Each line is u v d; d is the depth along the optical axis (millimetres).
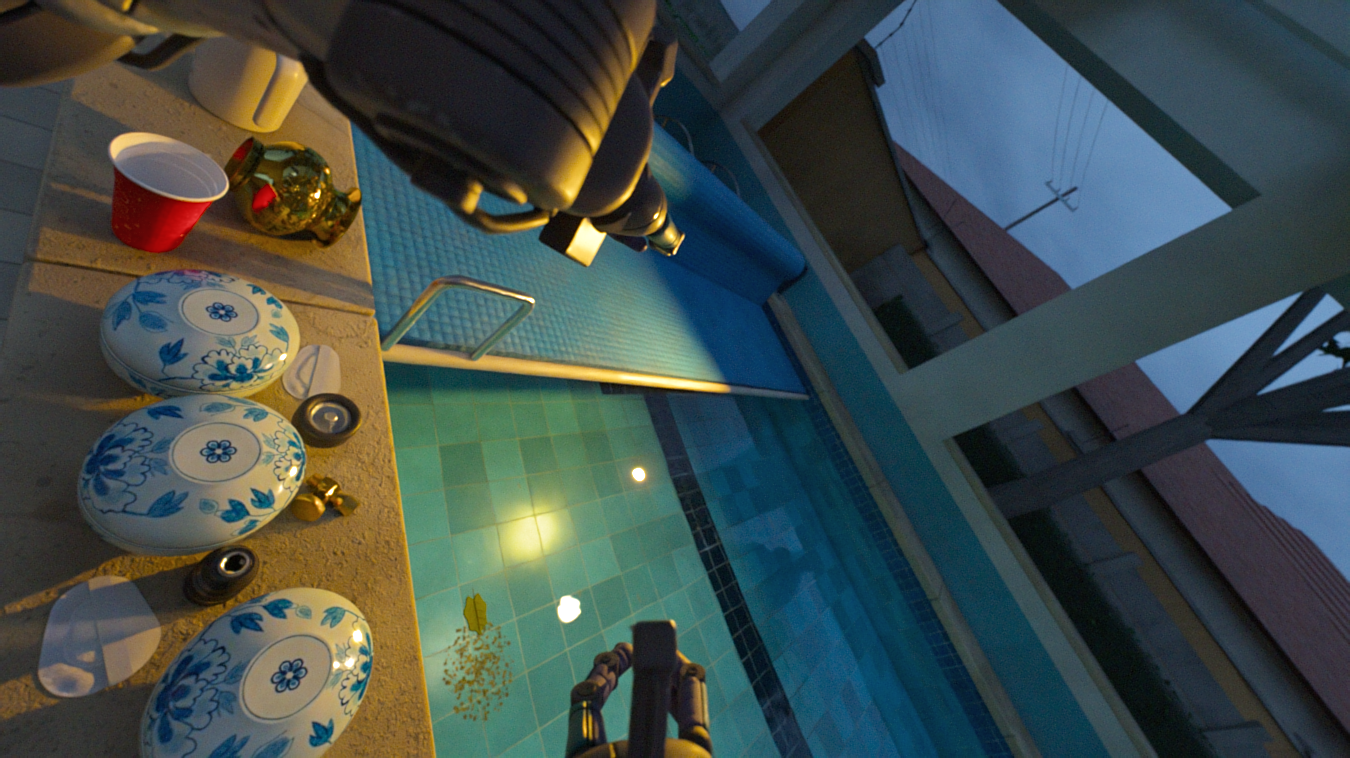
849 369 2691
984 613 2195
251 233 573
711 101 3352
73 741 307
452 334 854
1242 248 1856
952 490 2328
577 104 102
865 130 4147
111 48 170
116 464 327
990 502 2233
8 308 953
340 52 88
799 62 3121
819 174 4477
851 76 3510
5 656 305
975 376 2329
